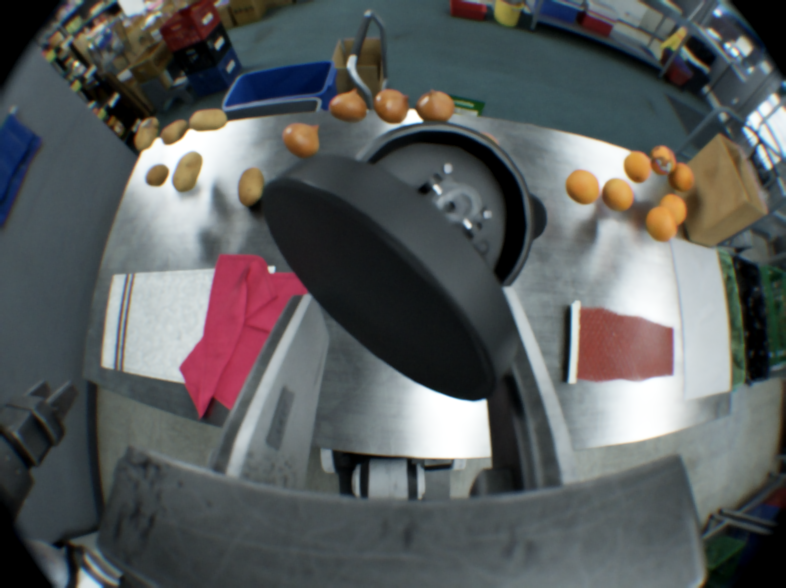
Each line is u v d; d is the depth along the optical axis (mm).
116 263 612
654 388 508
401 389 532
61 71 906
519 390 57
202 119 535
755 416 1169
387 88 1232
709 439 1195
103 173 1322
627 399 508
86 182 1188
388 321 60
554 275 575
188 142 697
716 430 1203
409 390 531
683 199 592
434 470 1131
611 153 656
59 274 1078
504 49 1998
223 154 673
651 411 496
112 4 2053
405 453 504
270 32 2181
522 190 85
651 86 1991
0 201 529
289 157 658
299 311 85
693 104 1992
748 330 756
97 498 1118
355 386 535
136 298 581
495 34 2069
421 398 527
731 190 399
